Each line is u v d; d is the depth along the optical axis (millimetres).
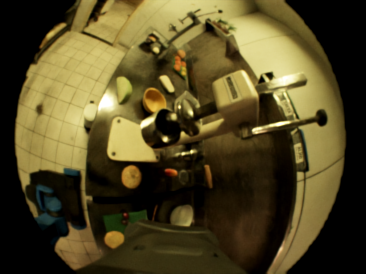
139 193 358
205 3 535
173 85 726
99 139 282
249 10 406
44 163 270
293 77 68
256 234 286
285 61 308
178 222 460
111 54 1064
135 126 400
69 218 283
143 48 530
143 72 504
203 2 523
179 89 783
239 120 154
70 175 477
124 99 366
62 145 513
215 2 483
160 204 421
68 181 401
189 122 191
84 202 568
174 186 522
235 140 549
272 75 268
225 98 130
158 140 230
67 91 559
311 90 177
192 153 584
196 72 907
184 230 86
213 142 647
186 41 1237
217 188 553
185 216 494
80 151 689
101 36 829
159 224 95
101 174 261
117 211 261
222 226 446
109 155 291
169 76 711
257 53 481
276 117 281
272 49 373
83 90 750
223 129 247
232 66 638
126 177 324
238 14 569
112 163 305
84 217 489
